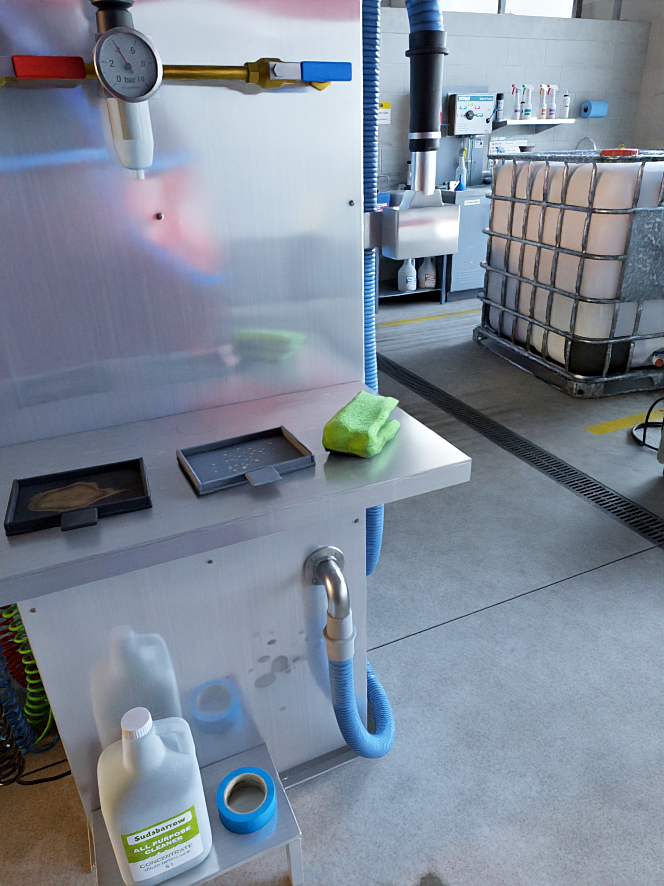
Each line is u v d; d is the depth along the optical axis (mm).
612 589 1920
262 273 894
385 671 1648
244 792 1194
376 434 791
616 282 3046
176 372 899
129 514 675
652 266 3022
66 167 743
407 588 1951
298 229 890
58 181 745
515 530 2221
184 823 1013
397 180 5310
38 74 635
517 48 5285
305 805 1321
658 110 5839
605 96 5833
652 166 2906
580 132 5876
